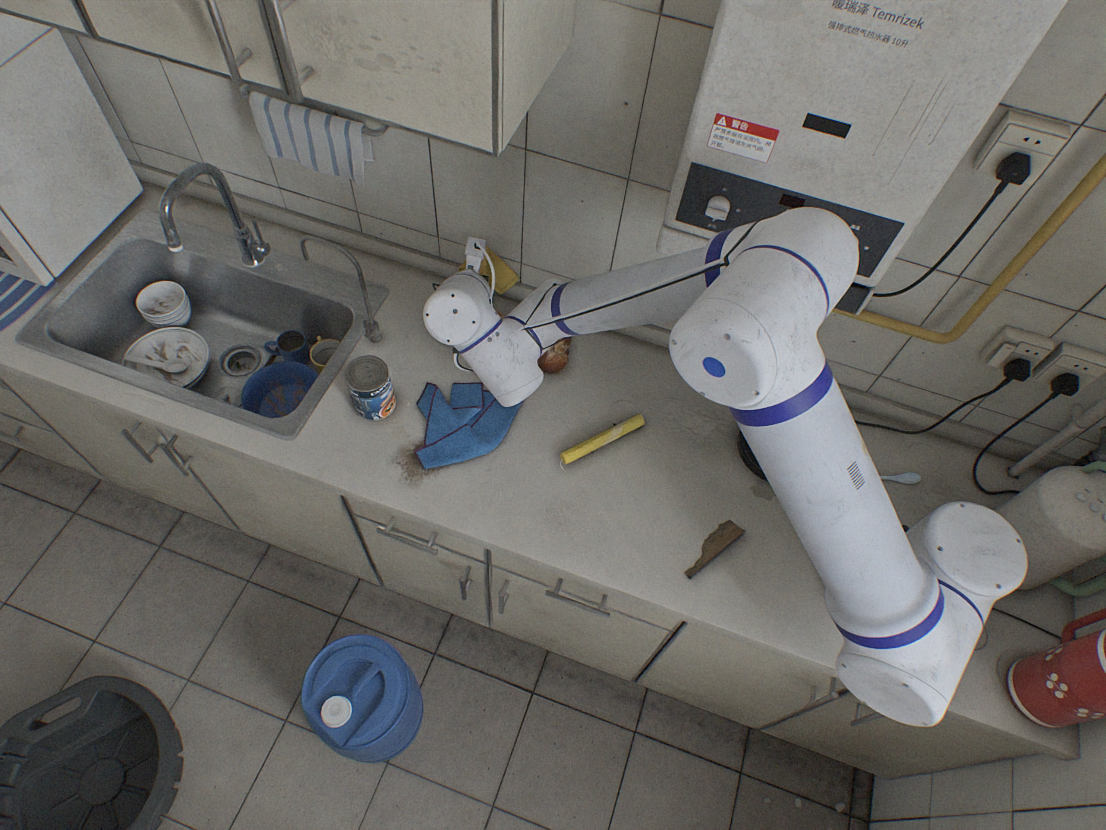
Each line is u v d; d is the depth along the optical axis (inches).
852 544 36.25
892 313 52.91
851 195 39.72
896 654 39.26
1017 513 50.28
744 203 42.49
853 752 68.58
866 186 38.97
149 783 70.94
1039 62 36.53
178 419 57.04
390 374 60.65
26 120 55.40
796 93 36.16
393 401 58.24
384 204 62.25
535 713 76.84
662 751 75.72
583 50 44.48
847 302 45.86
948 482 58.79
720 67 36.41
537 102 48.66
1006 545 43.16
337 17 33.89
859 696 43.58
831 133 37.19
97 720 70.63
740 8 33.79
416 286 65.92
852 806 74.16
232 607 80.58
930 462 59.69
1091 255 43.96
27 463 87.93
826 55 34.19
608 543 53.99
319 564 83.79
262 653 78.17
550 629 69.80
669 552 53.94
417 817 71.03
